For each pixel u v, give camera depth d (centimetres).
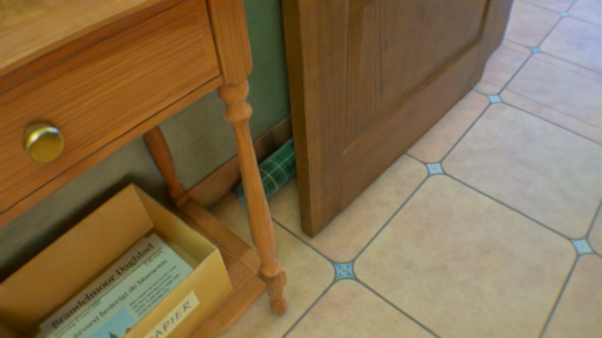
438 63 114.0
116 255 86.5
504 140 129.5
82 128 34.7
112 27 32.8
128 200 82.8
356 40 78.6
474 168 121.9
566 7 193.2
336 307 94.6
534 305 91.1
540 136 129.8
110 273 81.9
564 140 127.9
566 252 99.9
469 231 106.6
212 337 74.1
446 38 109.4
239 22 42.7
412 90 111.1
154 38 36.0
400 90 103.6
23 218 74.8
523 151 125.6
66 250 75.2
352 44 78.7
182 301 68.0
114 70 34.5
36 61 29.4
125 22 33.5
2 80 28.1
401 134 117.6
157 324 65.0
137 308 76.3
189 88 42.3
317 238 108.2
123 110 37.1
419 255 102.7
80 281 81.2
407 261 101.8
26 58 27.1
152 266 82.7
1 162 30.4
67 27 28.7
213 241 89.0
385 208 113.6
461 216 110.1
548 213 108.7
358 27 76.8
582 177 116.7
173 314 67.5
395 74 97.2
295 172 122.6
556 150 125.0
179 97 41.8
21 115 30.1
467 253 102.1
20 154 31.4
